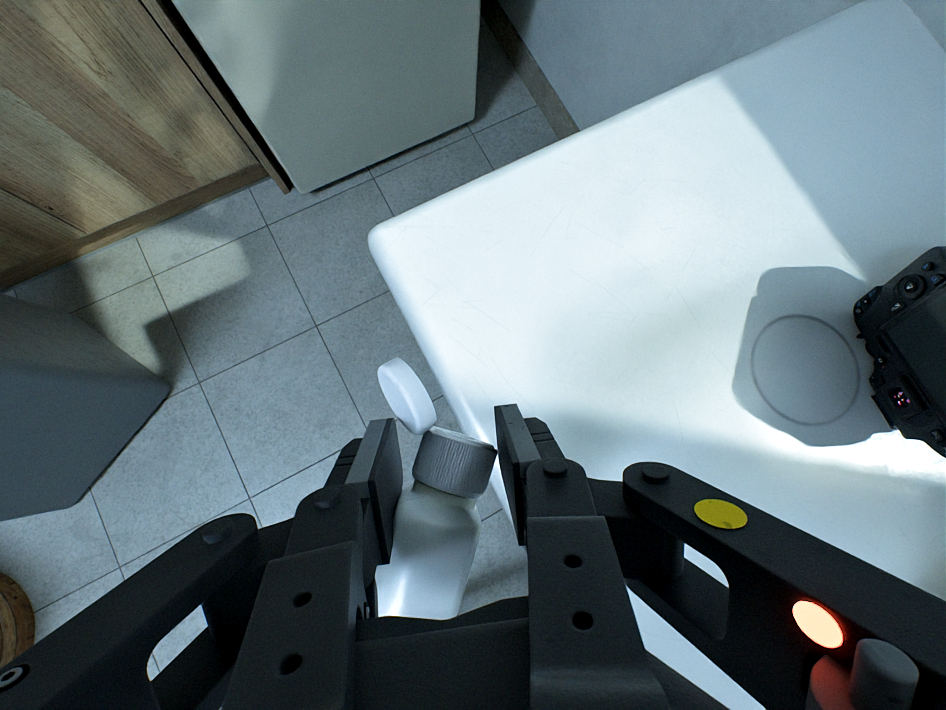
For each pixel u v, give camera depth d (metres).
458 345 0.296
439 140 1.273
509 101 1.310
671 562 0.080
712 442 0.292
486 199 0.317
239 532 0.077
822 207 0.331
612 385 0.296
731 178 0.331
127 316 1.131
